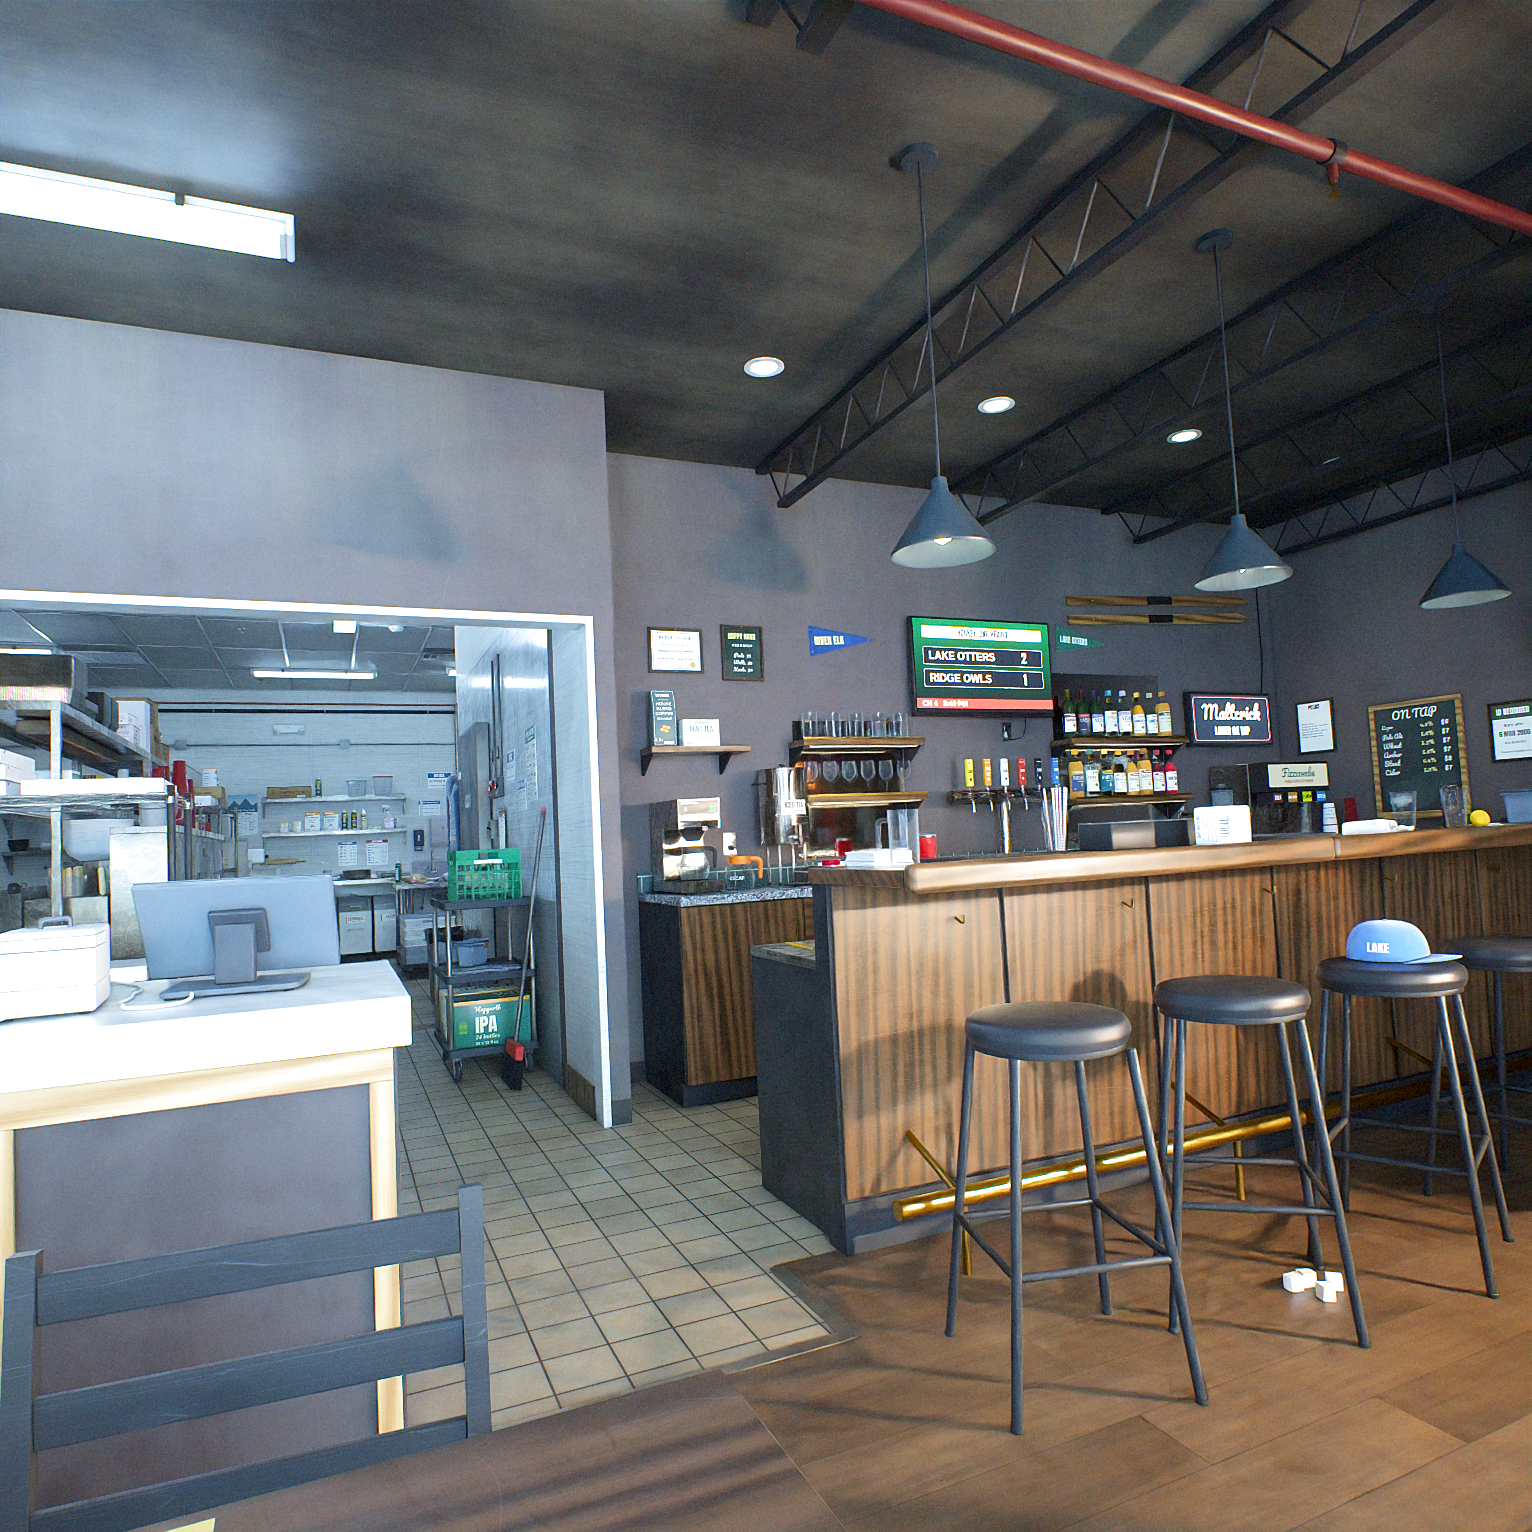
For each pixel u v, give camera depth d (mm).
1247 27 2495
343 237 3189
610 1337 2359
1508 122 2895
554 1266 2776
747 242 3328
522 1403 2094
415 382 4046
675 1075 4465
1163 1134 2603
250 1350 1632
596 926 4171
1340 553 6449
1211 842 3108
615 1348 2307
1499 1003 3085
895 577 5710
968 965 2984
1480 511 5657
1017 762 5596
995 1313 2386
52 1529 839
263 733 11540
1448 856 3947
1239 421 5046
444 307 3634
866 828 5501
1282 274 3676
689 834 4650
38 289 3381
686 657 5143
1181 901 3350
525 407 4224
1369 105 2803
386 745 12078
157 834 4801
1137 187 3130
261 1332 1641
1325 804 6450
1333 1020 3607
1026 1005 2247
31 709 4532
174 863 3172
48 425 3515
